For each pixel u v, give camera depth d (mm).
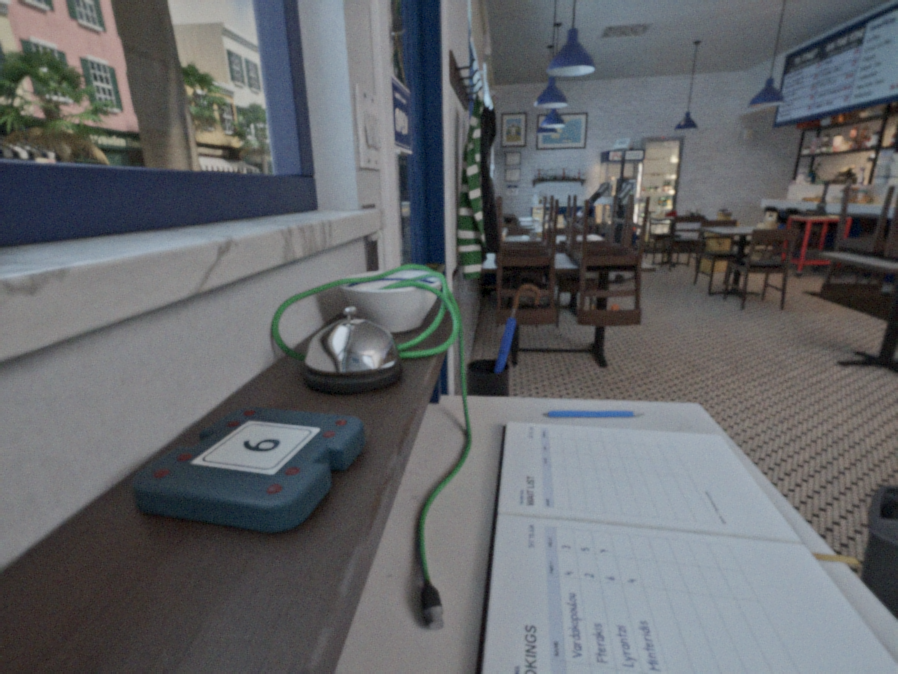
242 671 170
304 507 241
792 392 3099
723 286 6193
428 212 1822
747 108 8863
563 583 387
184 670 172
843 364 3494
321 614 191
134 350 302
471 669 335
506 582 389
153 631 187
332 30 688
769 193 9482
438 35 1662
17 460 233
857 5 5815
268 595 201
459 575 413
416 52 1578
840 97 6294
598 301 3661
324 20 685
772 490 520
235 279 348
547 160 9755
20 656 180
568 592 379
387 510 275
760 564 404
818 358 3670
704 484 509
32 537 241
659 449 576
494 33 6269
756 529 444
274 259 405
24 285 198
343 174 742
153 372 318
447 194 1834
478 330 4544
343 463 281
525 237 5213
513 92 9479
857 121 6944
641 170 9007
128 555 225
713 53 7641
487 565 419
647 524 452
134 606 198
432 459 587
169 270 279
